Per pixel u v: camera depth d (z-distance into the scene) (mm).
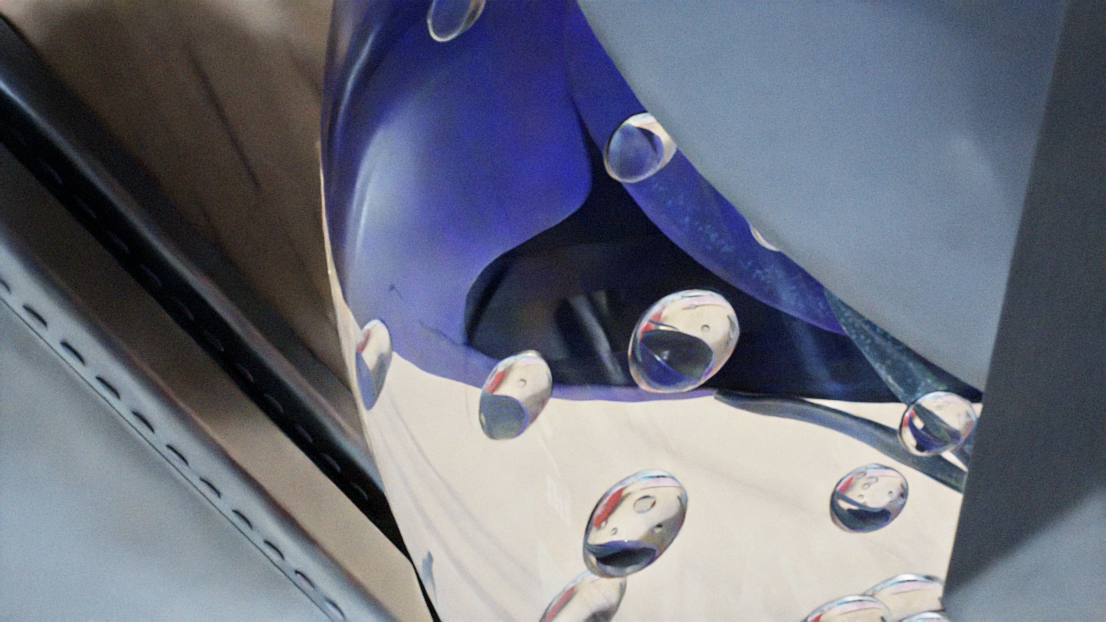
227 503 155
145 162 160
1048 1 54
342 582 160
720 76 57
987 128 54
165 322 153
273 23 154
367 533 165
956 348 56
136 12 153
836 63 56
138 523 156
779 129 57
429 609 176
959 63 54
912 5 55
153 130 159
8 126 151
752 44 57
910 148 55
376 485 173
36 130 151
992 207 55
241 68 156
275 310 169
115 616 161
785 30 56
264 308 166
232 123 159
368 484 173
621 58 60
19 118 151
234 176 161
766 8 57
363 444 171
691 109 58
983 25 54
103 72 155
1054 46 54
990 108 54
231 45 155
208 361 156
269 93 157
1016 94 54
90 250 148
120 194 155
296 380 167
